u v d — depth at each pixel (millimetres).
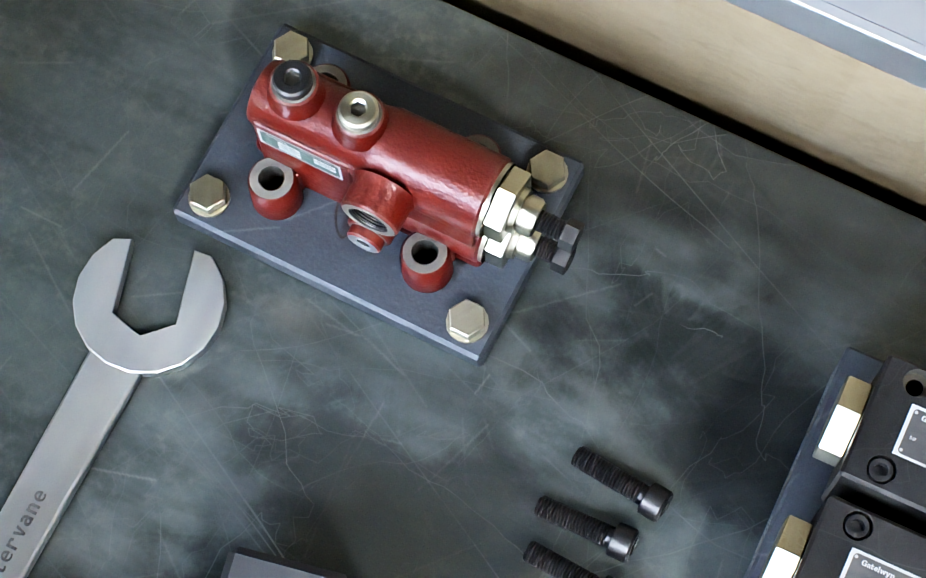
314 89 699
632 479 729
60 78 792
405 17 796
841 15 481
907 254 760
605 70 824
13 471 745
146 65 793
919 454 650
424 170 698
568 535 732
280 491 740
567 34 809
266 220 759
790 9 487
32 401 753
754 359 750
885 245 762
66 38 797
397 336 757
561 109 782
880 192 801
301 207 760
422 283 738
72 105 789
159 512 739
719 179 771
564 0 781
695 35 753
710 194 770
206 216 759
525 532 733
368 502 738
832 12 482
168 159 781
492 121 769
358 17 796
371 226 715
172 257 769
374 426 746
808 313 754
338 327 758
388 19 796
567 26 802
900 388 657
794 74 742
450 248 733
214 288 757
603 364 751
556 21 803
